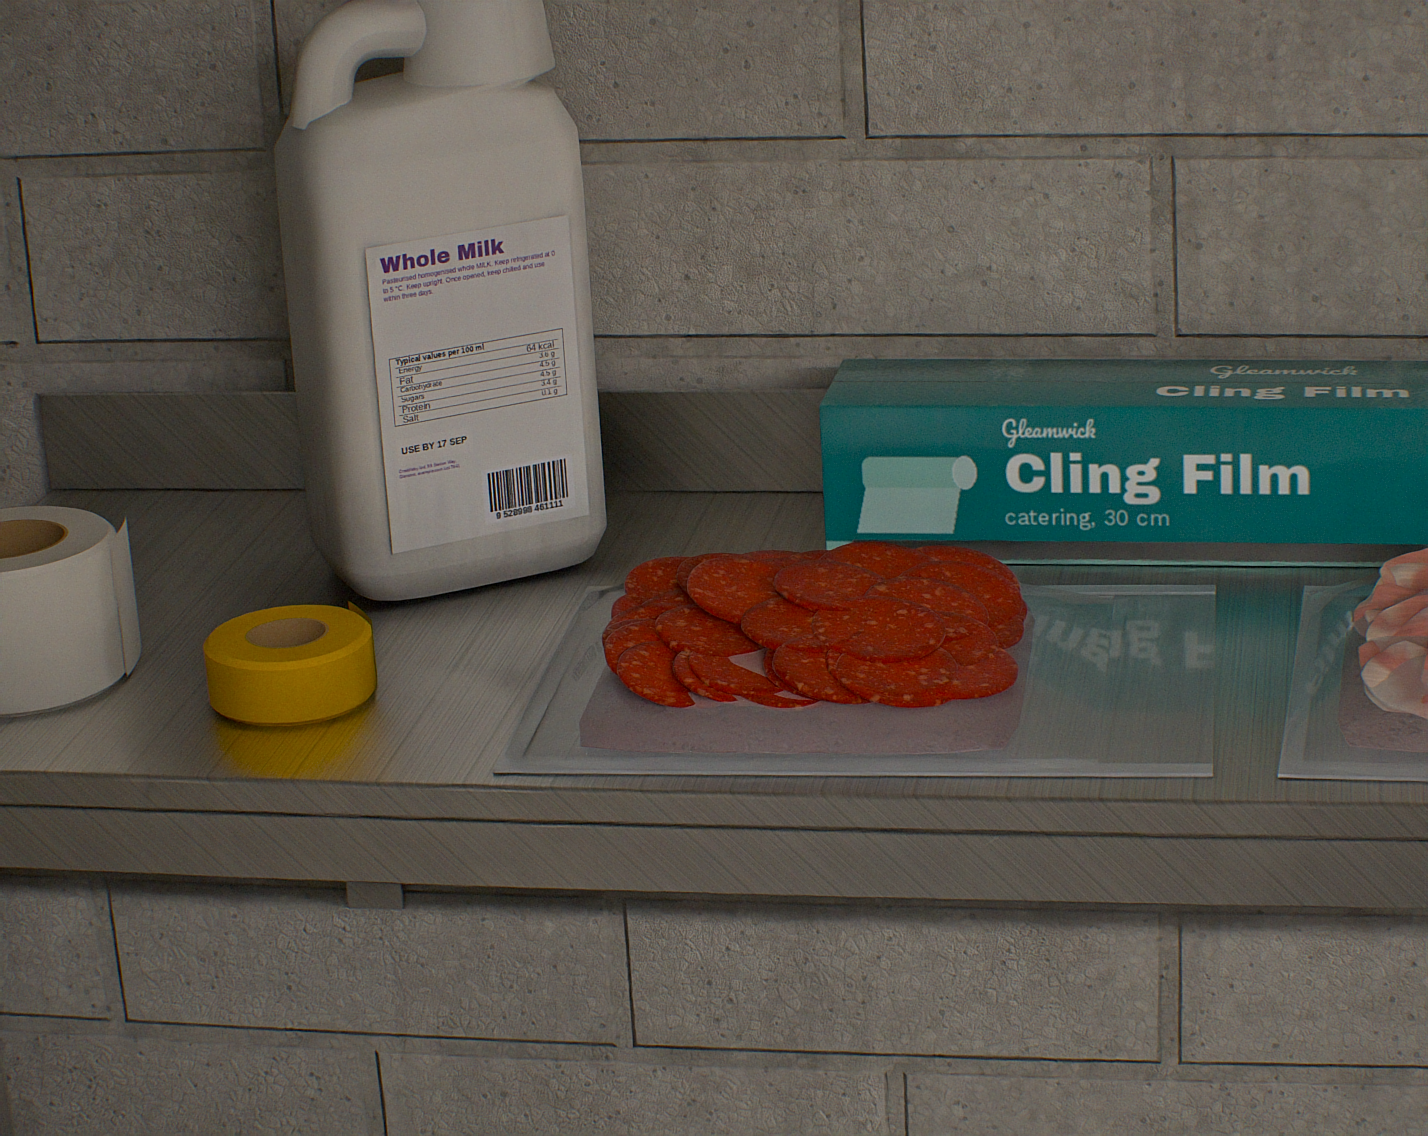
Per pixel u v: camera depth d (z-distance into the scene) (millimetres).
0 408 1293
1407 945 1261
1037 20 1165
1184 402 1121
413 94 1103
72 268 1267
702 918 1313
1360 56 1147
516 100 1109
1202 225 1179
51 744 1041
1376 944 1263
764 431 1230
